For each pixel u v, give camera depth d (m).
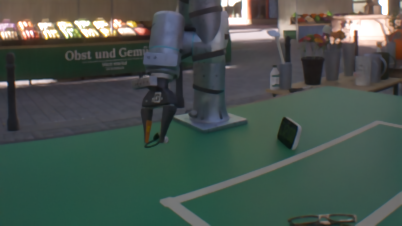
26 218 0.697
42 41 7.136
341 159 0.951
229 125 1.336
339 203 0.710
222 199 0.787
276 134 1.225
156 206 0.766
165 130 0.961
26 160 1.023
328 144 1.081
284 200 0.756
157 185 0.874
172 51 1.054
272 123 1.358
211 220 0.697
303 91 1.896
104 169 0.976
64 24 7.966
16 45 6.900
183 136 1.256
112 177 0.924
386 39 3.458
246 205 0.750
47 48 7.144
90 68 7.555
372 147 1.009
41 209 0.740
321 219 0.656
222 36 1.137
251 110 1.567
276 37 2.864
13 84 4.104
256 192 0.809
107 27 8.216
